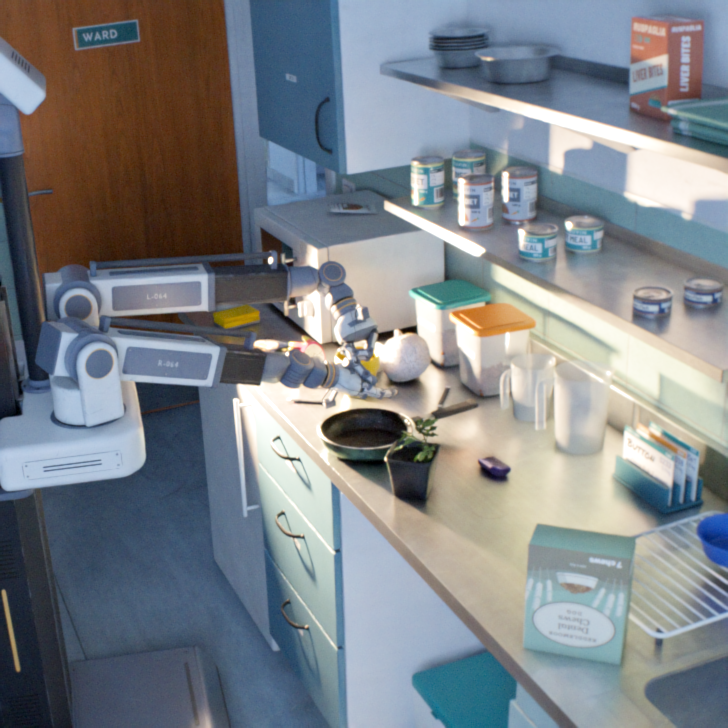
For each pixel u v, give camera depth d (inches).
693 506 82.83
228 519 135.84
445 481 90.51
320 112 110.84
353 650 104.76
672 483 82.49
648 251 87.74
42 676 100.63
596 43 89.01
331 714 109.65
